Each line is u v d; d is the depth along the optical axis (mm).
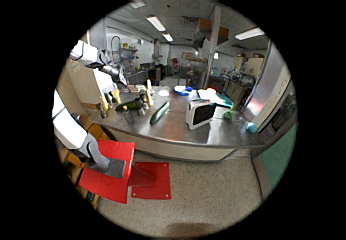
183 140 301
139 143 848
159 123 366
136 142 847
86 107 548
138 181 331
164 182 766
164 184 745
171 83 3960
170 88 754
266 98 266
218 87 1628
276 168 377
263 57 1116
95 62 144
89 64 140
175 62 4279
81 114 557
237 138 312
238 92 2328
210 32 921
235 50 2501
